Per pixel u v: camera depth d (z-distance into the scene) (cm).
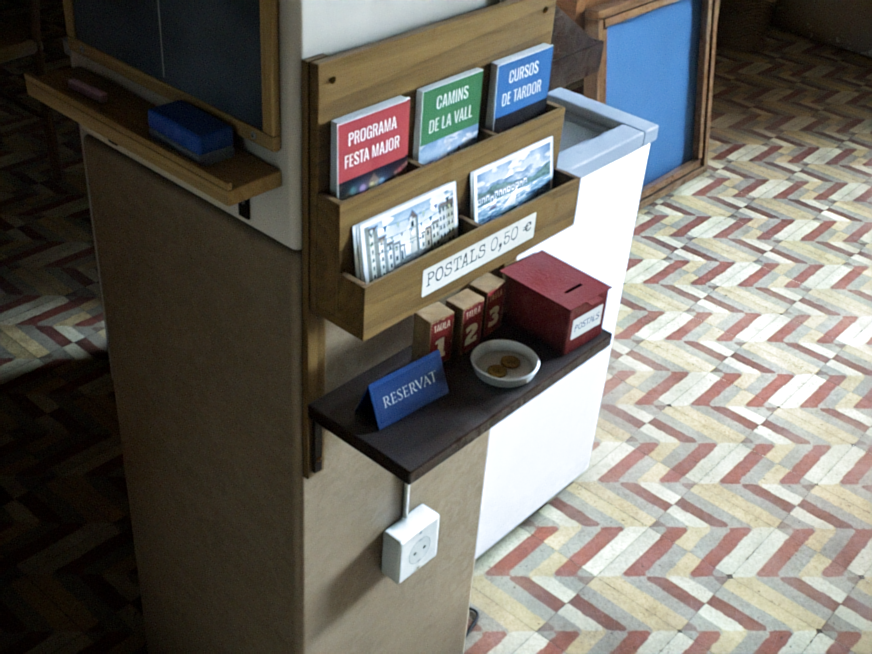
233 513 149.6
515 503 224.0
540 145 133.1
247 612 159.0
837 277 332.0
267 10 102.5
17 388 261.3
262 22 103.6
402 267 116.4
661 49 345.4
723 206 364.9
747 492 249.8
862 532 241.7
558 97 208.0
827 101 447.8
